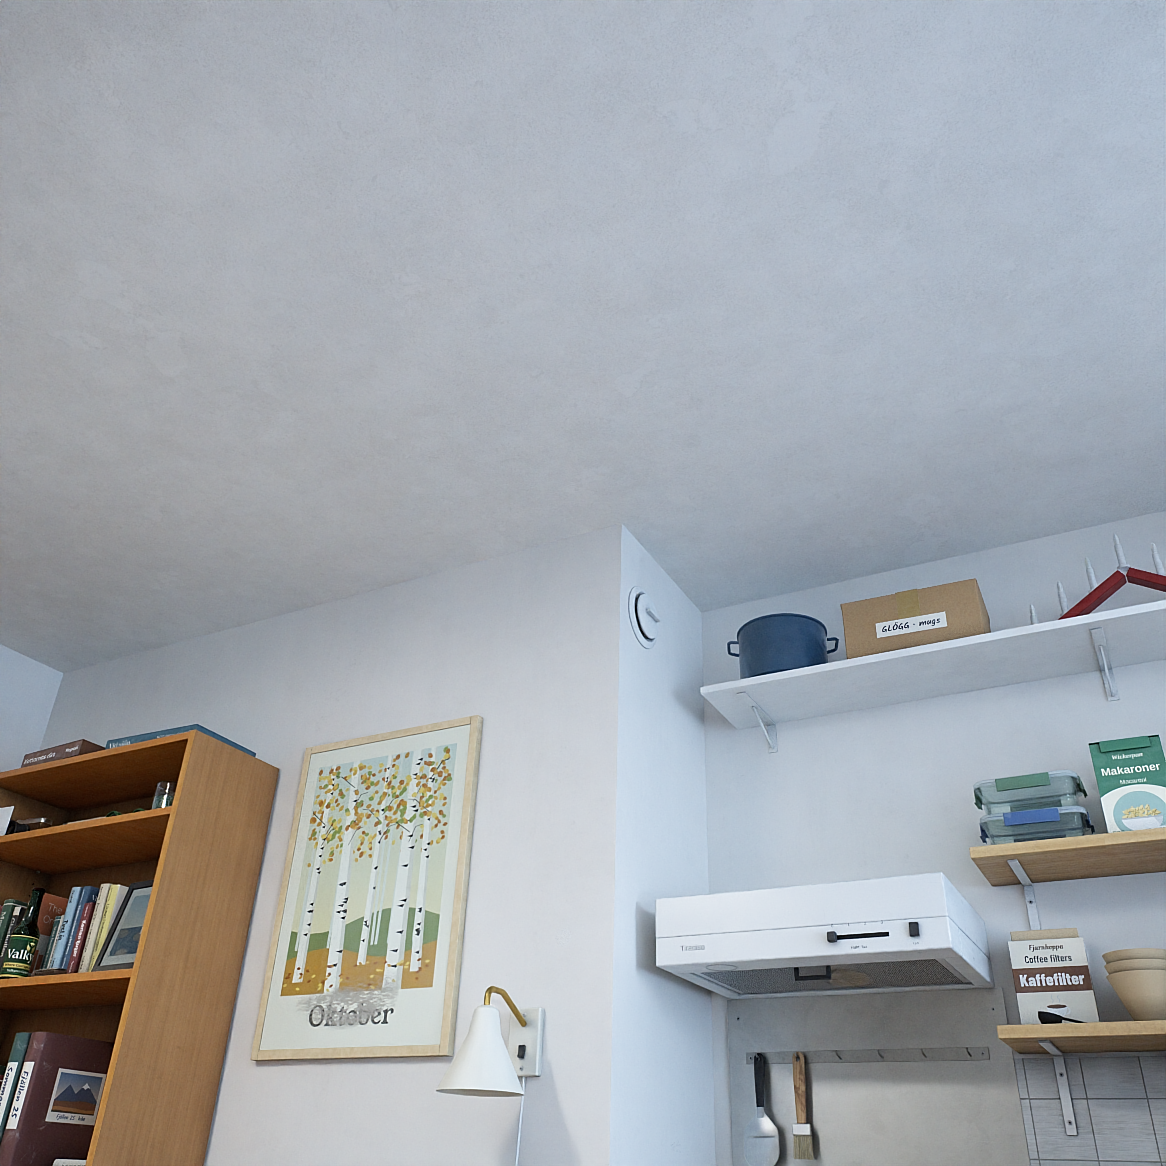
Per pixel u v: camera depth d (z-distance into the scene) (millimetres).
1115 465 2227
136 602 2921
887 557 2574
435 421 2184
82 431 2258
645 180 1648
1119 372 1982
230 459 2326
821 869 2362
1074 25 1408
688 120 1554
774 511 2422
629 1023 1984
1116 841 1893
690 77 1494
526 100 1535
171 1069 2187
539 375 2050
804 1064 2166
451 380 2072
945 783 2316
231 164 1651
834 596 2672
